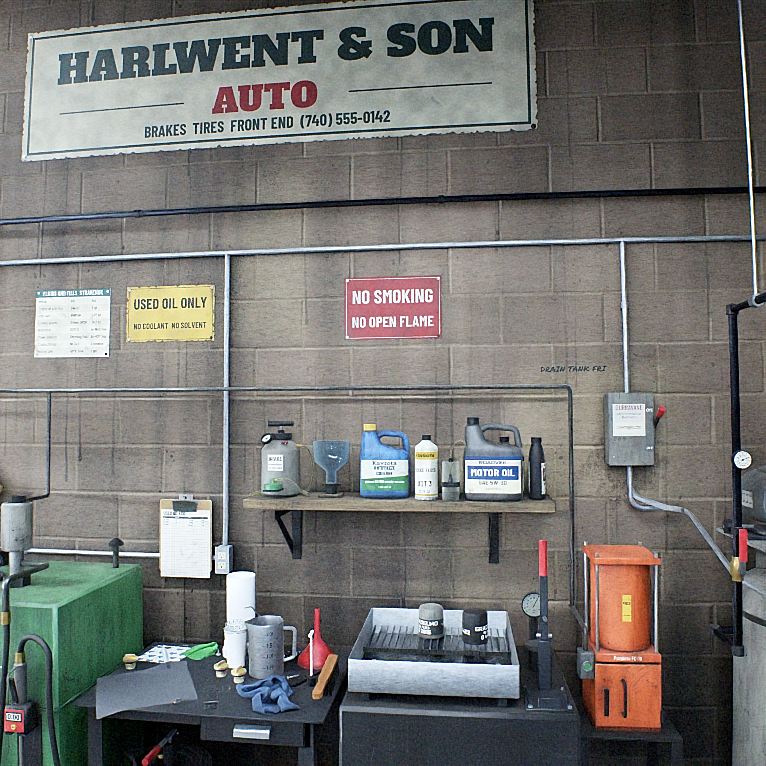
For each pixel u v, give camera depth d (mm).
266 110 2754
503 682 1910
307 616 2642
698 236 2503
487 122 2639
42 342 2832
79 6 2887
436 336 2627
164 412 2752
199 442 2728
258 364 2712
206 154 2780
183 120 2797
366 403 2651
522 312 2593
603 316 2557
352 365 2667
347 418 2658
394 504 2356
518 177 2618
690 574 2474
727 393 2489
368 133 2696
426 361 2629
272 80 2757
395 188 2675
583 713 2274
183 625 2703
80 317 2815
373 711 1925
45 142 2873
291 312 2705
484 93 2646
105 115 2843
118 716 2062
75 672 2151
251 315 2724
